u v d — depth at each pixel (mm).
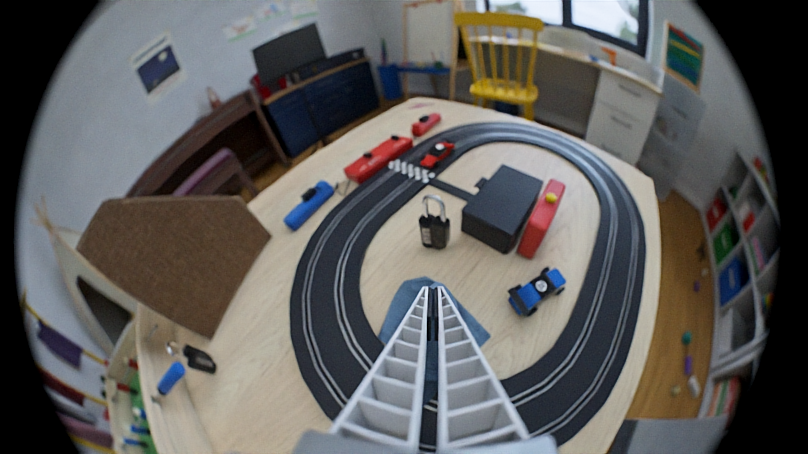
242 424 207
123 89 514
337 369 249
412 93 2455
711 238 469
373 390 61
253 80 1275
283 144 1826
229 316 331
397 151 500
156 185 965
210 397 233
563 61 1054
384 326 275
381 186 450
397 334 83
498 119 581
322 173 546
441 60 1449
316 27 954
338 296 319
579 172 391
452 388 53
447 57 1394
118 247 139
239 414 217
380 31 1978
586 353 192
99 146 537
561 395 173
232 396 236
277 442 193
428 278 315
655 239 247
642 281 213
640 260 233
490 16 590
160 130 1028
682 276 530
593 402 151
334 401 223
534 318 248
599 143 967
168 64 757
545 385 191
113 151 695
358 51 1694
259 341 294
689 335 333
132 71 496
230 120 1220
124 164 845
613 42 664
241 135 1641
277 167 1860
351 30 1789
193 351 243
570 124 1434
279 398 235
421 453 171
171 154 973
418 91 2409
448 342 84
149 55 548
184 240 250
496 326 255
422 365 64
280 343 289
